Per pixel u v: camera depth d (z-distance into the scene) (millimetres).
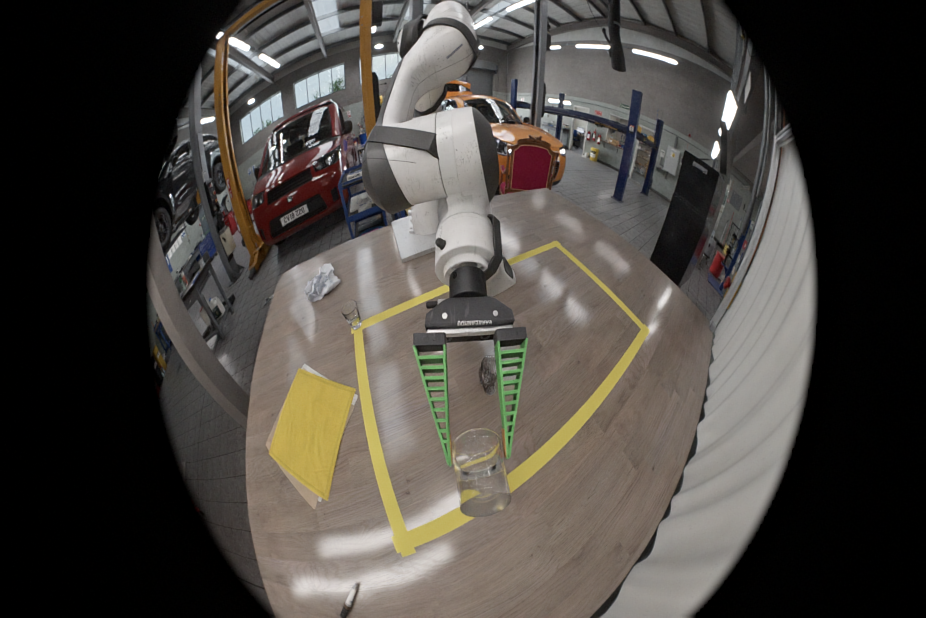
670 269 1589
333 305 557
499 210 1014
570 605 119
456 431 356
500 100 3576
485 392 413
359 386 396
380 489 264
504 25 6728
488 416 378
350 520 209
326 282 591
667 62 2903
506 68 10091
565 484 282
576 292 623
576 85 7000
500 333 224
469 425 365
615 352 469
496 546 217
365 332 499
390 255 738
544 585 159
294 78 4232
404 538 213
